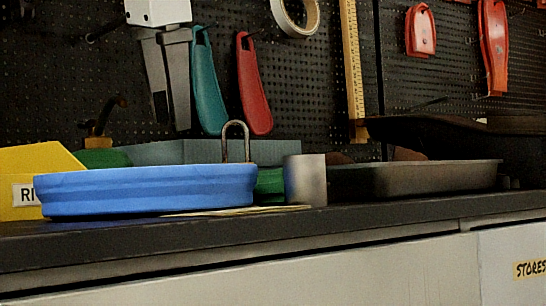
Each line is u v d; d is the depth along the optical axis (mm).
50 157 825
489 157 966
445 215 735
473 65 1697
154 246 497
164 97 850
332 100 1354
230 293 545
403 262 690
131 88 1057
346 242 669
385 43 1475
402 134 1045
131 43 1066
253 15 1235
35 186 635
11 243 429
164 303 504
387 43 1483
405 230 731
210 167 607
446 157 1010
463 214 758
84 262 460
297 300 592
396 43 1500
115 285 485
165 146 918
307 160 649
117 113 1038
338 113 1363
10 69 935
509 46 1818
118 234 478
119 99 822
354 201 778
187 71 798
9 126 929
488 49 1710
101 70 1025
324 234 616
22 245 433
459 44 1662
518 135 945
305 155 649
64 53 988
